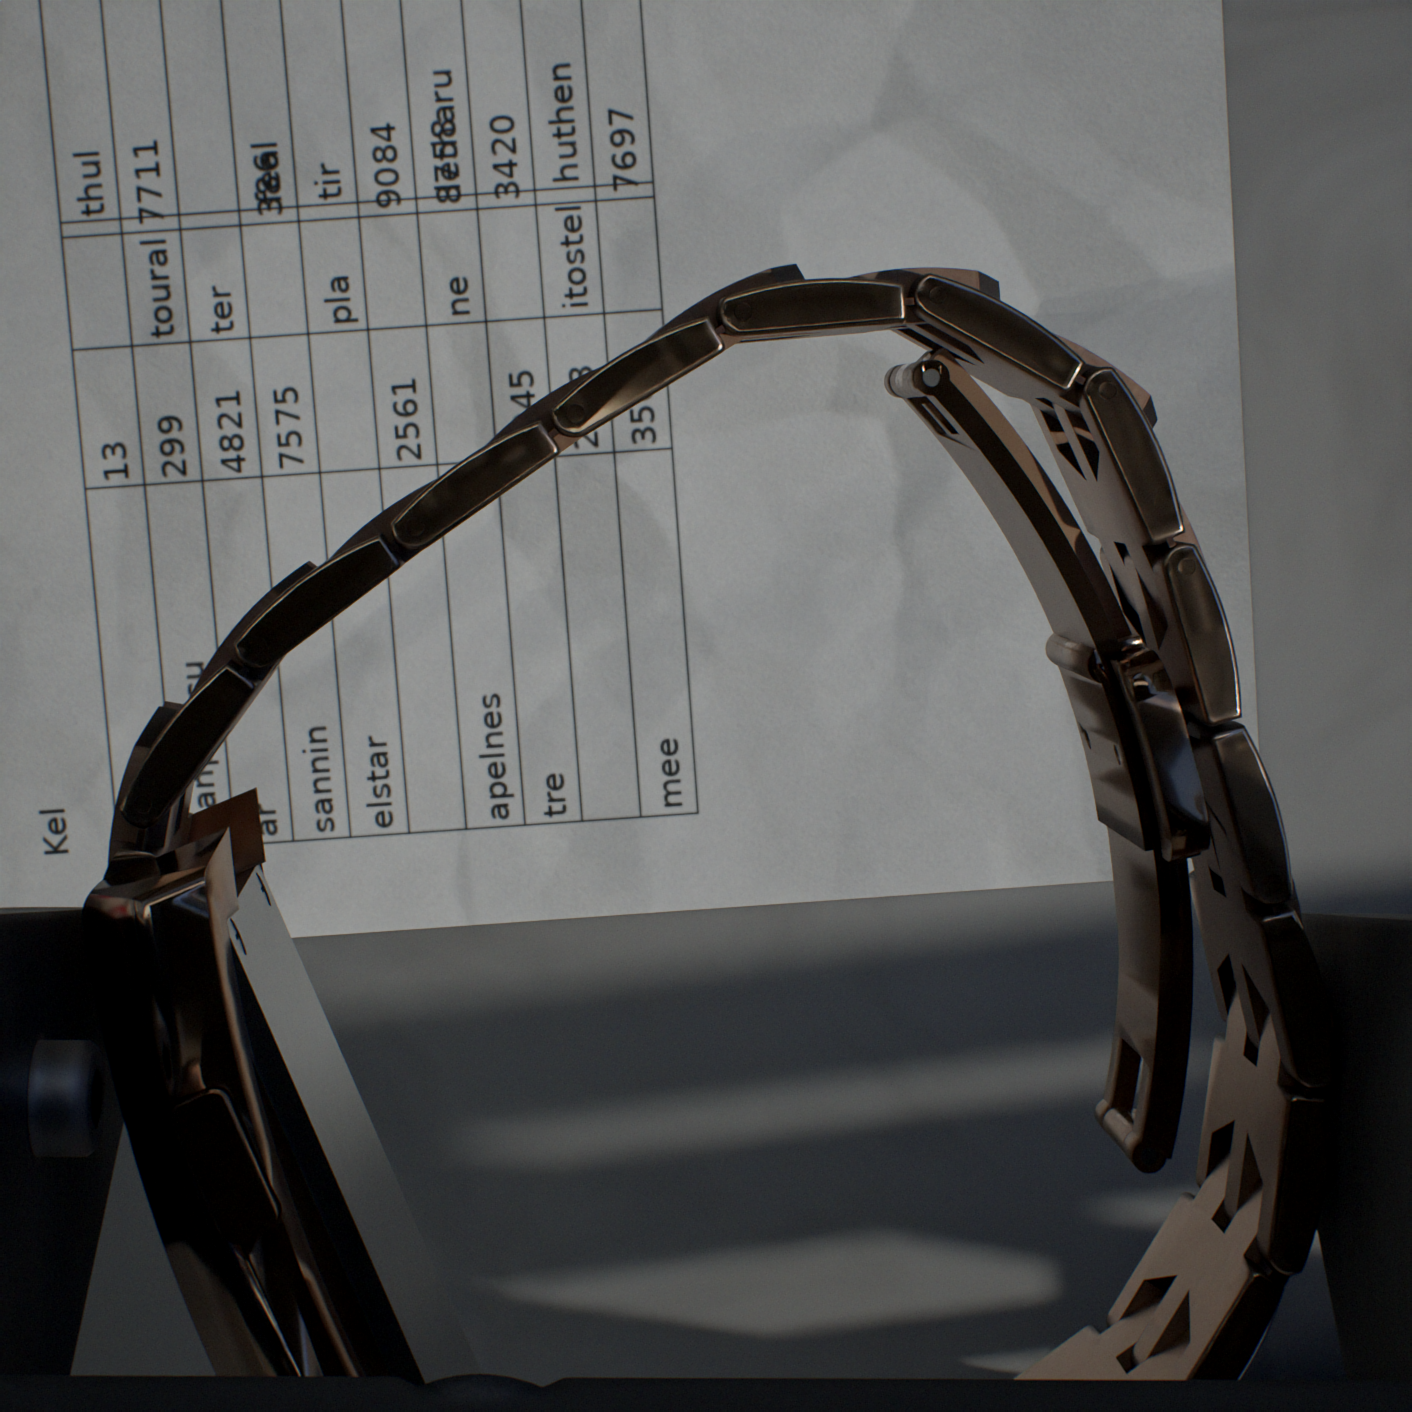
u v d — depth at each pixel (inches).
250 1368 7.09
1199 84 15.27
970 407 7.29
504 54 15.22
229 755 15.61
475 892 15.70
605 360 15.40
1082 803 15.68
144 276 15.33
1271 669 15.62
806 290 7.15
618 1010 15.79
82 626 15.52
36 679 15.55
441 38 15.21
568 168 15.29
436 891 15.70
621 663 15.57
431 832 15.66
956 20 15.22
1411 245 15.38
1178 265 15.37
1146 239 15.35
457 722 15.60
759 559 15.52
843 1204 15.92
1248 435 15.48
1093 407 7.20
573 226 15.32
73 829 15.64
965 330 7.17
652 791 15.65
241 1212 6.94
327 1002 15.77
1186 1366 7.42
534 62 15.23
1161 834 7.32
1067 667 7.67
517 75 15.23
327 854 15.67
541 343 15.38
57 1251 7.13
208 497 15.46
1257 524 15.53
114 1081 7.16
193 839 7.95
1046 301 15.38
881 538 15.51
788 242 15.34
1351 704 15.64
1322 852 15.73
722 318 7.14
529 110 15.25
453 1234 15.91
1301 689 15.63
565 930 15.74
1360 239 15.38
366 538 7.25
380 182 15.29
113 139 15.25
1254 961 7.48
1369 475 15.51
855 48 15.23
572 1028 15.80
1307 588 15.57
